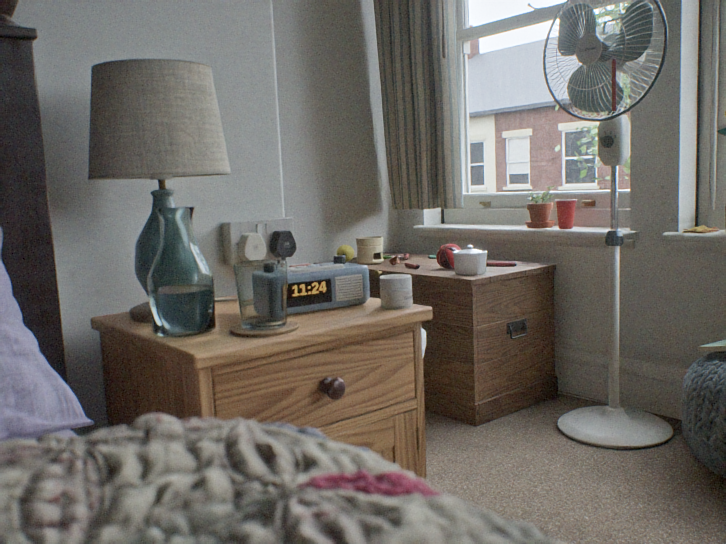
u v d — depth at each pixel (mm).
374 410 1092
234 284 1379
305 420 1003
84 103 1173
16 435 762
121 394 1132
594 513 1687
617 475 1892
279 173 1427
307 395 1002
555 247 2620
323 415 1023
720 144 2252
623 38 1978
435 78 2772
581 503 1741
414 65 2818
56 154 1151
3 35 1000
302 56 2890
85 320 1200
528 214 2858
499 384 2387
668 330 2310
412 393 1136
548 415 2389
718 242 2114
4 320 854
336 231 3068
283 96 2846
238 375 927
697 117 2269
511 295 2393
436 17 2729
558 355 2639
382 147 3201
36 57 1121
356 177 3117
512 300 2399
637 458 1998
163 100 1023
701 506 1698
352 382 1053
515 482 1877
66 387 819
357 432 1067
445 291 2360
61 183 1159
